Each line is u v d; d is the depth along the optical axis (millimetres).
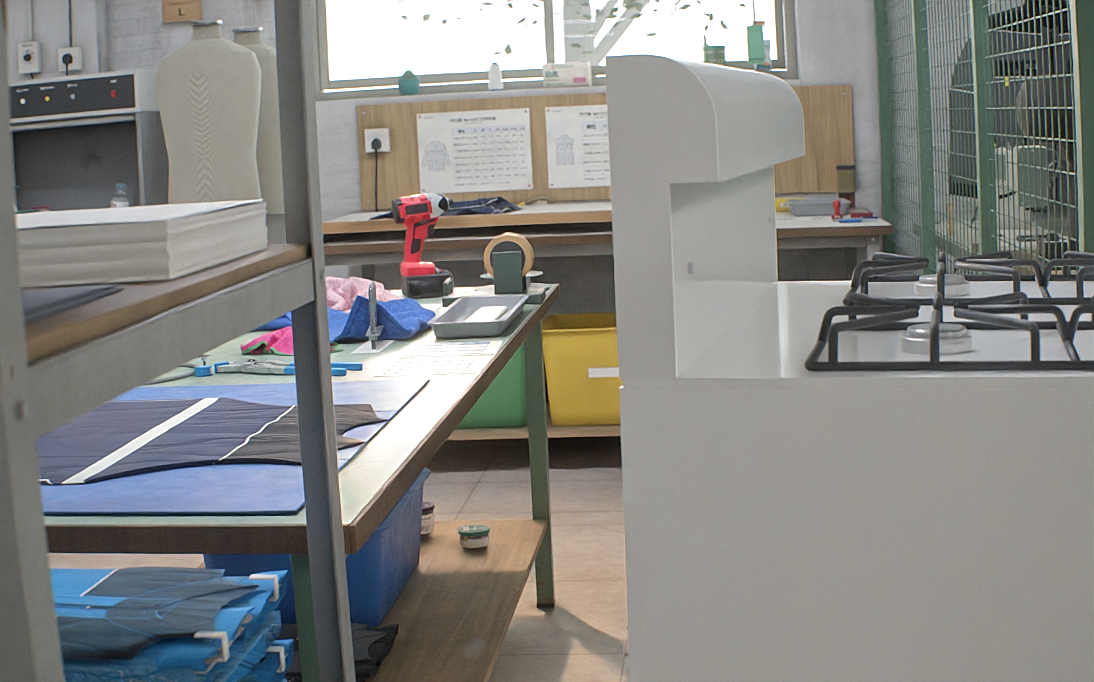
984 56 3546
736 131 1427
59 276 1148
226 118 5079
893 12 5638
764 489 1348
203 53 5045
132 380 956
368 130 5850
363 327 2848
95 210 1372
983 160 3608
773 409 1335
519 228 5363
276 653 1419
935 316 1361
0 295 761
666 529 1376
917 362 1322
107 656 1189
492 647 2801
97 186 5853
